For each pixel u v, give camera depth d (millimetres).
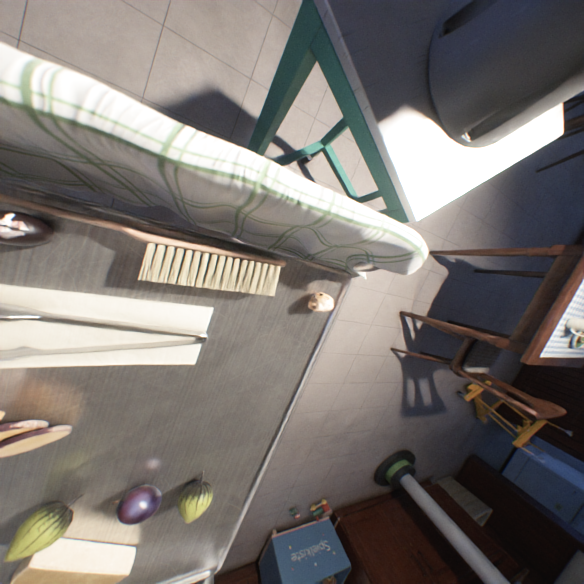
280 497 1715
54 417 224
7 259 179
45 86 89
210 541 363
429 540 1962
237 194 139
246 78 880
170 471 295
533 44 227
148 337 233
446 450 2656
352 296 1411
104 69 729
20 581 233
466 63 262
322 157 1085
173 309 234
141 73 764
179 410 275
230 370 286
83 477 253
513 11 223
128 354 229
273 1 844
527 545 2354
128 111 100
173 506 313
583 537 2156
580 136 1855
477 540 2060
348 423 1774
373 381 1741
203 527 347
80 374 222
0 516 232
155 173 134
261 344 292
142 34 739
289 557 1635
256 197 140
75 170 198
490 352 1338
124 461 266
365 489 2183
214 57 825
